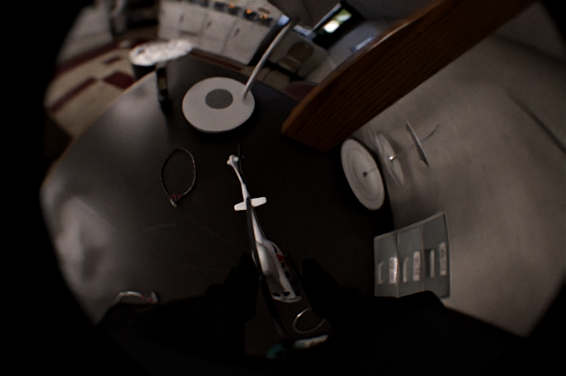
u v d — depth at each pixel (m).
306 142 0.338
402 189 0.552
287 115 0.361
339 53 1.777
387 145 0.448
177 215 0.093
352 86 0.212
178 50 0.253
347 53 1.535
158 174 0.087
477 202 0.185
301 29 2.007
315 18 0.088
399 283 0.195
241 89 0.266
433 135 0.465
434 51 0.101
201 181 0.149
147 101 0.073
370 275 0.265
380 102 0.237
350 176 0.379
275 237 0.192
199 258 0.086
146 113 0.074
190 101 0.153
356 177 0.415
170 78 0.121
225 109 0.215
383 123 0.770
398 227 0.488
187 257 0.073
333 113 0.266
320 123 0.288
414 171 0.524
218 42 1.098
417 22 0.069
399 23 0.092
